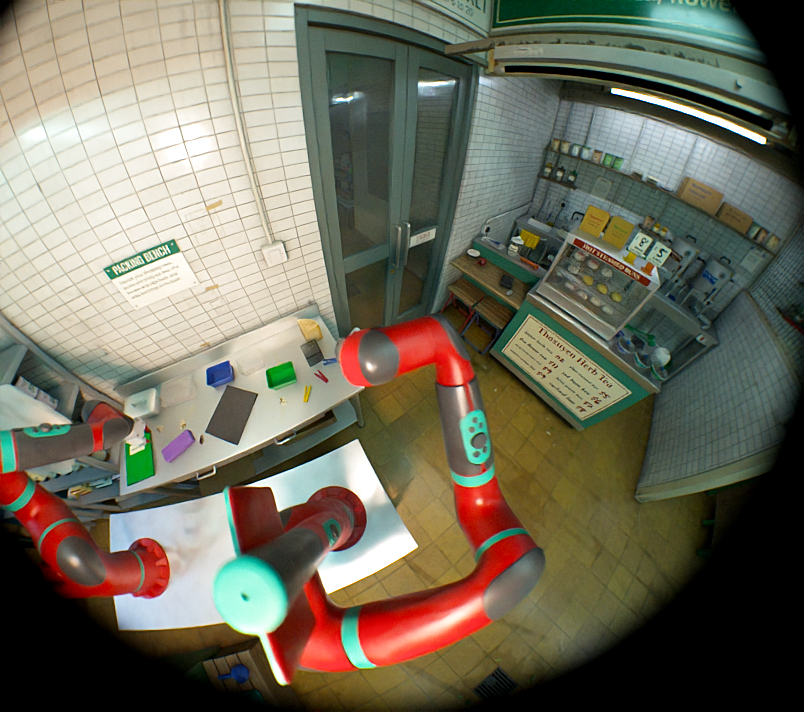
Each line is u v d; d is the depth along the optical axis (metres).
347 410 1.289
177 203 0.543
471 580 0.132
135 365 0.668
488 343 1.902
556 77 0.649
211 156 0.538
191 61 0.357
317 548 0.194
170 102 0.387
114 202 0.414
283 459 1.018
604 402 0.874
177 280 0.652
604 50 0.276
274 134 0.612
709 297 0.708
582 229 0.965
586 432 1.091
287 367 0.889
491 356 1.765
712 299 0.693
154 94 0.349
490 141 1.242
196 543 0.310
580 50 0.328
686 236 0.872
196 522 0.364
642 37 0.256
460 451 0.290
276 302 0.987
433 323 0.342
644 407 1.057
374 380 0.296
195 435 0.615
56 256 0.333
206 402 0.733
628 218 1.393
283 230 0.821
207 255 0.688
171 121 0.416
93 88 0.234
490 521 0.214
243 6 0.332
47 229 0.289
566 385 1.118
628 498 0.591
